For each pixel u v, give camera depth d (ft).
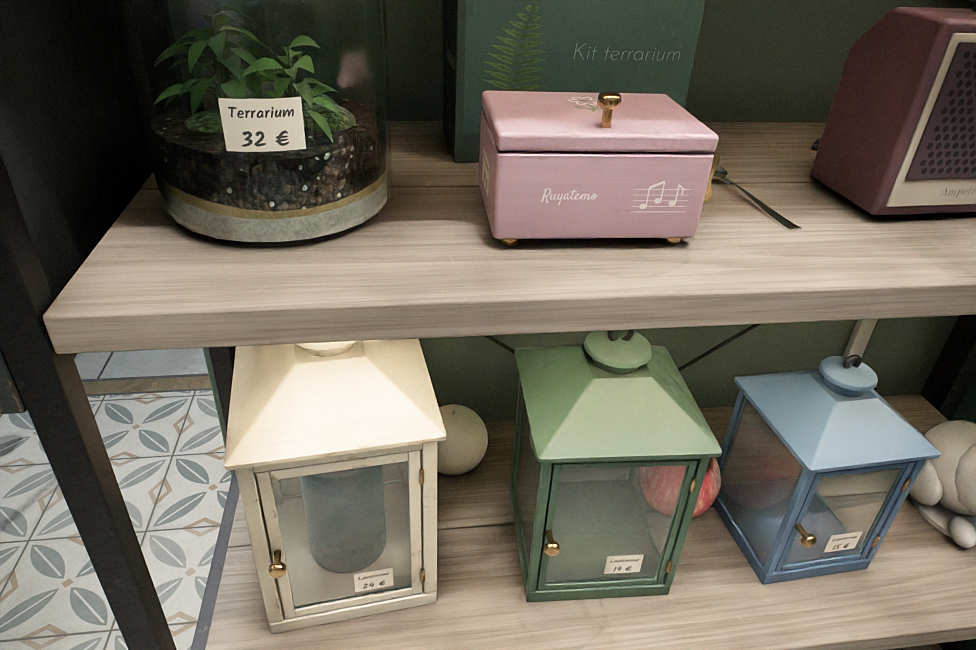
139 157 1.784
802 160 1.942
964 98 1.414
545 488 1.827
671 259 1.369
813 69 2.272
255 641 1.953
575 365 1.909
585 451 1.755
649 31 1.688
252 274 1.241
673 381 1.959
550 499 1.858
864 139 1.558
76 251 1.402
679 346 2.843
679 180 1.320
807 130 2.206
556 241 1.416
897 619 2.107
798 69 2.265
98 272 1.222
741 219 1.558
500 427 2.781
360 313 1.177
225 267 1.259
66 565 3.875
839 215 1.605
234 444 1.608
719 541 2.333
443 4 2.003
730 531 2.360
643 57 1.720
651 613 2.086
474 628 2.018
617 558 2.030
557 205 1.321
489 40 1.639
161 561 3.925
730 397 3.047
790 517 2.017
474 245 1.383
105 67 1.587
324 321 1.176
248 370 1.821
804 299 1.301
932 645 2.882
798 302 1.302
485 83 1.693
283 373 1.683
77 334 1.122
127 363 5.494
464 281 1.254
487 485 2.506
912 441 1.958
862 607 2.137
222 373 2.431
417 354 1.958
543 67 1.693
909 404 3.031
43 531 4.066
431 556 1.958
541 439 1.781
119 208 1.637
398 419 1.684
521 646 1.976
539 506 1.864
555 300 1.221
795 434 1.974
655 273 1.314
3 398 1.161
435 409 1.765
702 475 1.855
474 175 1.723
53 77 1.333
